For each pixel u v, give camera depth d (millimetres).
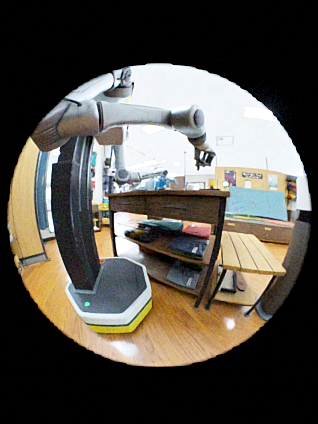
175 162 3985
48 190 1099
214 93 641
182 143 2398
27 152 342
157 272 759
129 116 145
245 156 2282
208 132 1704
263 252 413
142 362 137
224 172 2729
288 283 179
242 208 2088
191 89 679
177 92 779
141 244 729
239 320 301
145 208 615
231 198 2289
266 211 1702
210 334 278
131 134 1982
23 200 446
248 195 2065
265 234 1304
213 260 428
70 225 299
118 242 1570
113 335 275
